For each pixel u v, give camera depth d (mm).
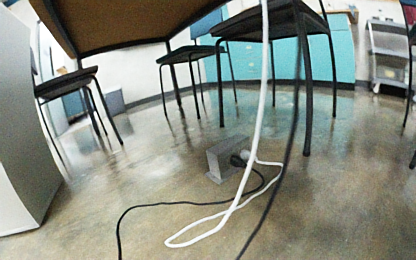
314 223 198
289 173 345
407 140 239
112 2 406
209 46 938
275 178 314
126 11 539
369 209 159
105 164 552
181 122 931
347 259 106
